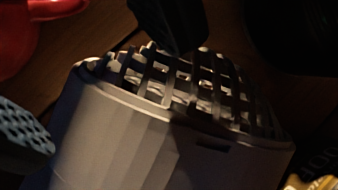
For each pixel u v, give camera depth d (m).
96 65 0.104
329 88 0.206
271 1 0.142
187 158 0.074
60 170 0.082
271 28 0.151
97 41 0.173
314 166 0.164
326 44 0.114
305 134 0.206
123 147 0.074
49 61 0.169
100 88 0.081
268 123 0.094
